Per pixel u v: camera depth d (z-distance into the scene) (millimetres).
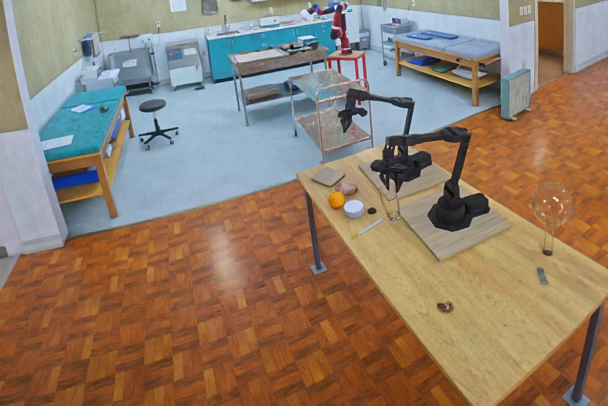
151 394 1278
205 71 6906
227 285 1977
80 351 1459
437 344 917
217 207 2818
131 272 2059
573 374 1209
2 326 1537
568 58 5067
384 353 1476
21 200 2148
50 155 2409
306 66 7220
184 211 2758
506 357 837
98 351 1472
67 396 1219
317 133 3659
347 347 1528
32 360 1369
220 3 6991
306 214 2683
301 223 2575
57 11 3959
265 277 2042
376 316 1702
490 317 980
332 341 1569
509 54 4314
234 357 1490
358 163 2101
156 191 3061
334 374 1388
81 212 2696
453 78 4871
